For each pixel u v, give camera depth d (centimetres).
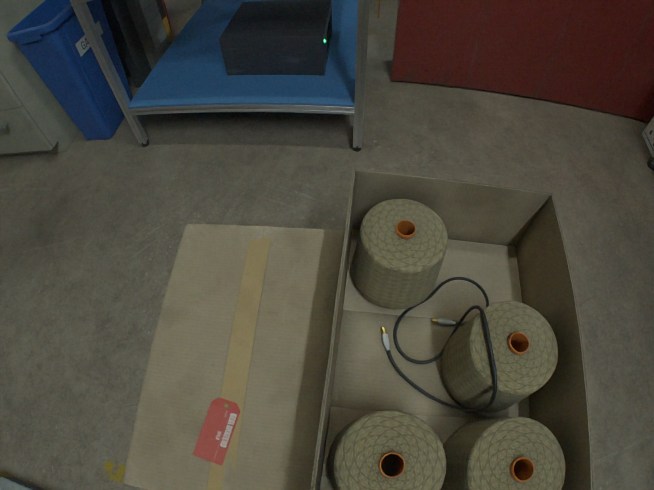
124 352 106.7
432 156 144.6
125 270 121.4
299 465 61.4
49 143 142.7
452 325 73.5
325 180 138.9
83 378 102.1
